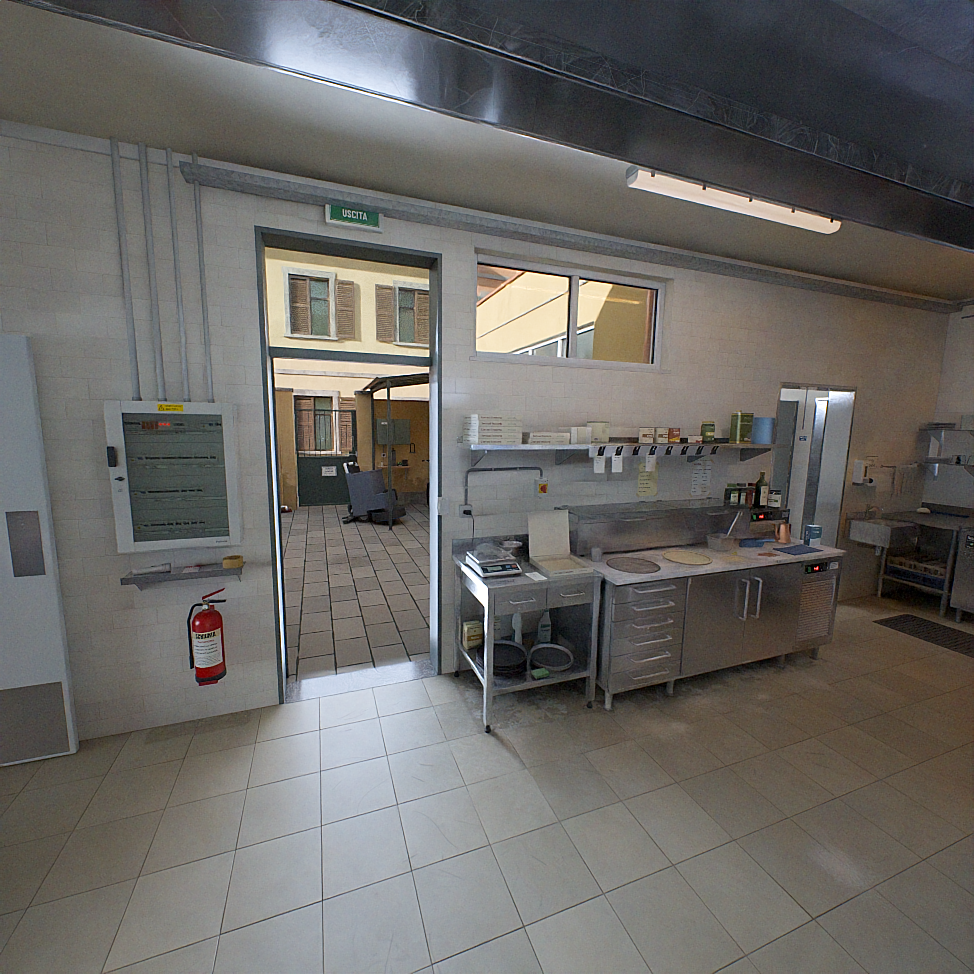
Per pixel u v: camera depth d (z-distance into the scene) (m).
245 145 2.179
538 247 2.990
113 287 2.243
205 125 2.036
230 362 2.462
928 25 0.536
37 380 2.189
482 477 3.069
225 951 1.489
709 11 0.455
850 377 4.234
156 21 0.300
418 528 7.553
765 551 3.221
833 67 0.521
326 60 0.330
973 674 3.260
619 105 0.372
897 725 2.682
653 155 0.439
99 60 1.676
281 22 0.299
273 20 0.298
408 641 3.627
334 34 0.308
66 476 2.278
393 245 2.674
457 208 2.753
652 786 2.199
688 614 2.808
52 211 2.127
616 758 2.381
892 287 4.188
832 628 3.360
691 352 3.546
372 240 2.630
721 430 3.764
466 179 2.452
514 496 3.173
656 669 2.792
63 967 1.439
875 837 1.942
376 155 2.244
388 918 1.596
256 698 2.745
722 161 0.447
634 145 0.424
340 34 0.308
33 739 2.272
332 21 0.298
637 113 0.381
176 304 2.343
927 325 4.532
